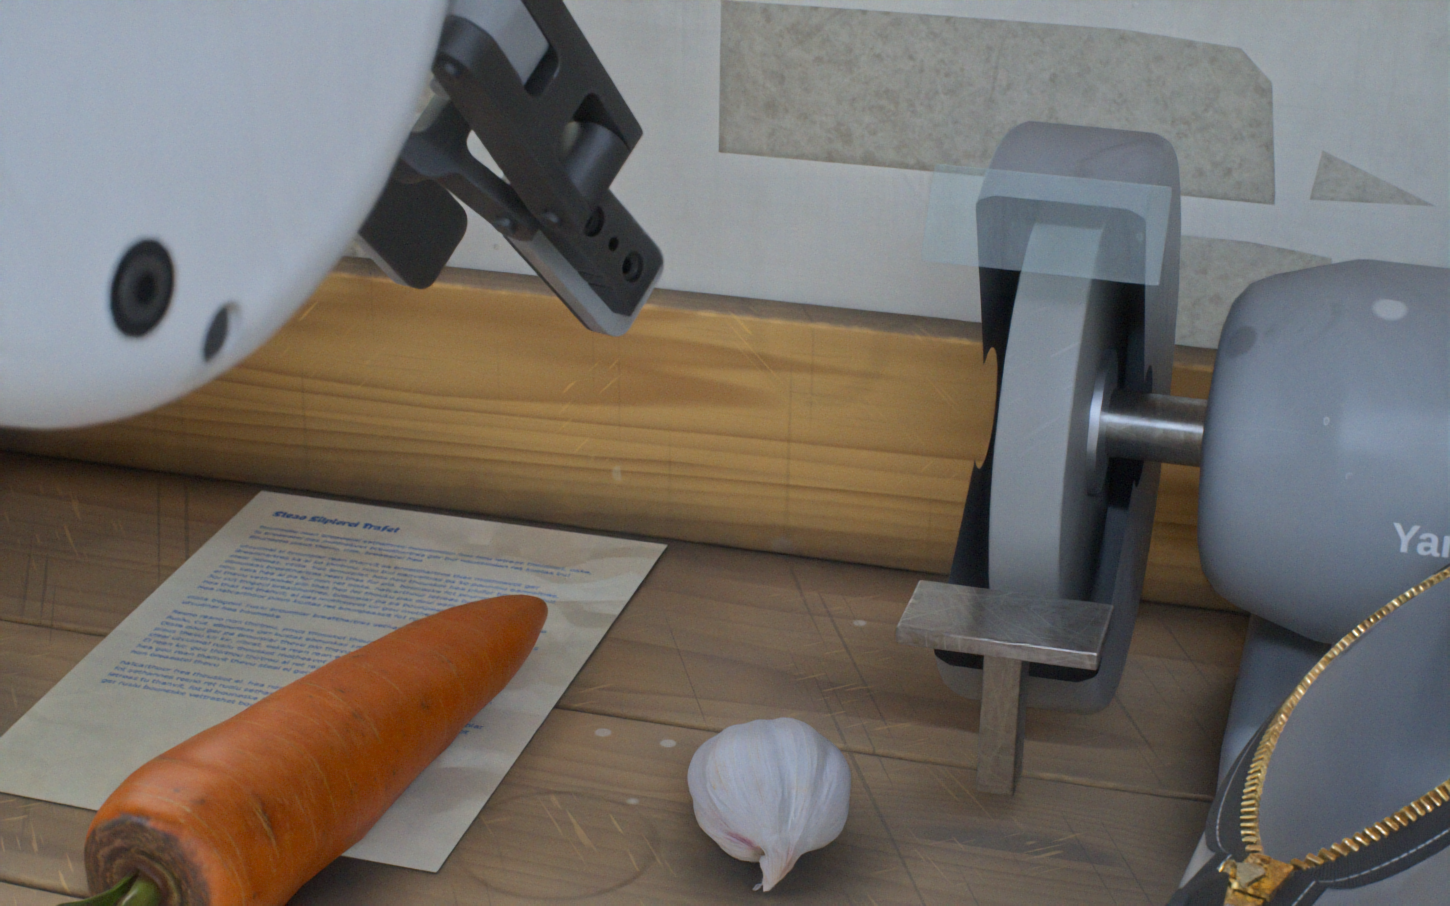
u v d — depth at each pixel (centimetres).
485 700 89.6
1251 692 82.6
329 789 79.4
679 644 97.0
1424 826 58.2
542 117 47.4
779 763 80.6
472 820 85.3
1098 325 81.6
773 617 99.1
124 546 104.1
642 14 99.4
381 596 100.1
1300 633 82.2
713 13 98.6
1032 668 89.0
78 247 22.8
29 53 21.7
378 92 26.4
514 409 104.6
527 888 81.7
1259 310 79.8
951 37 96.3
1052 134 81.2
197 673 94.2
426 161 49.7
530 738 90.3
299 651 95.9
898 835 84.8
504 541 104.7
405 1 26.5
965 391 98.9
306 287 26.2
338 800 79.8
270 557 103.1
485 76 45.7
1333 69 92.8
